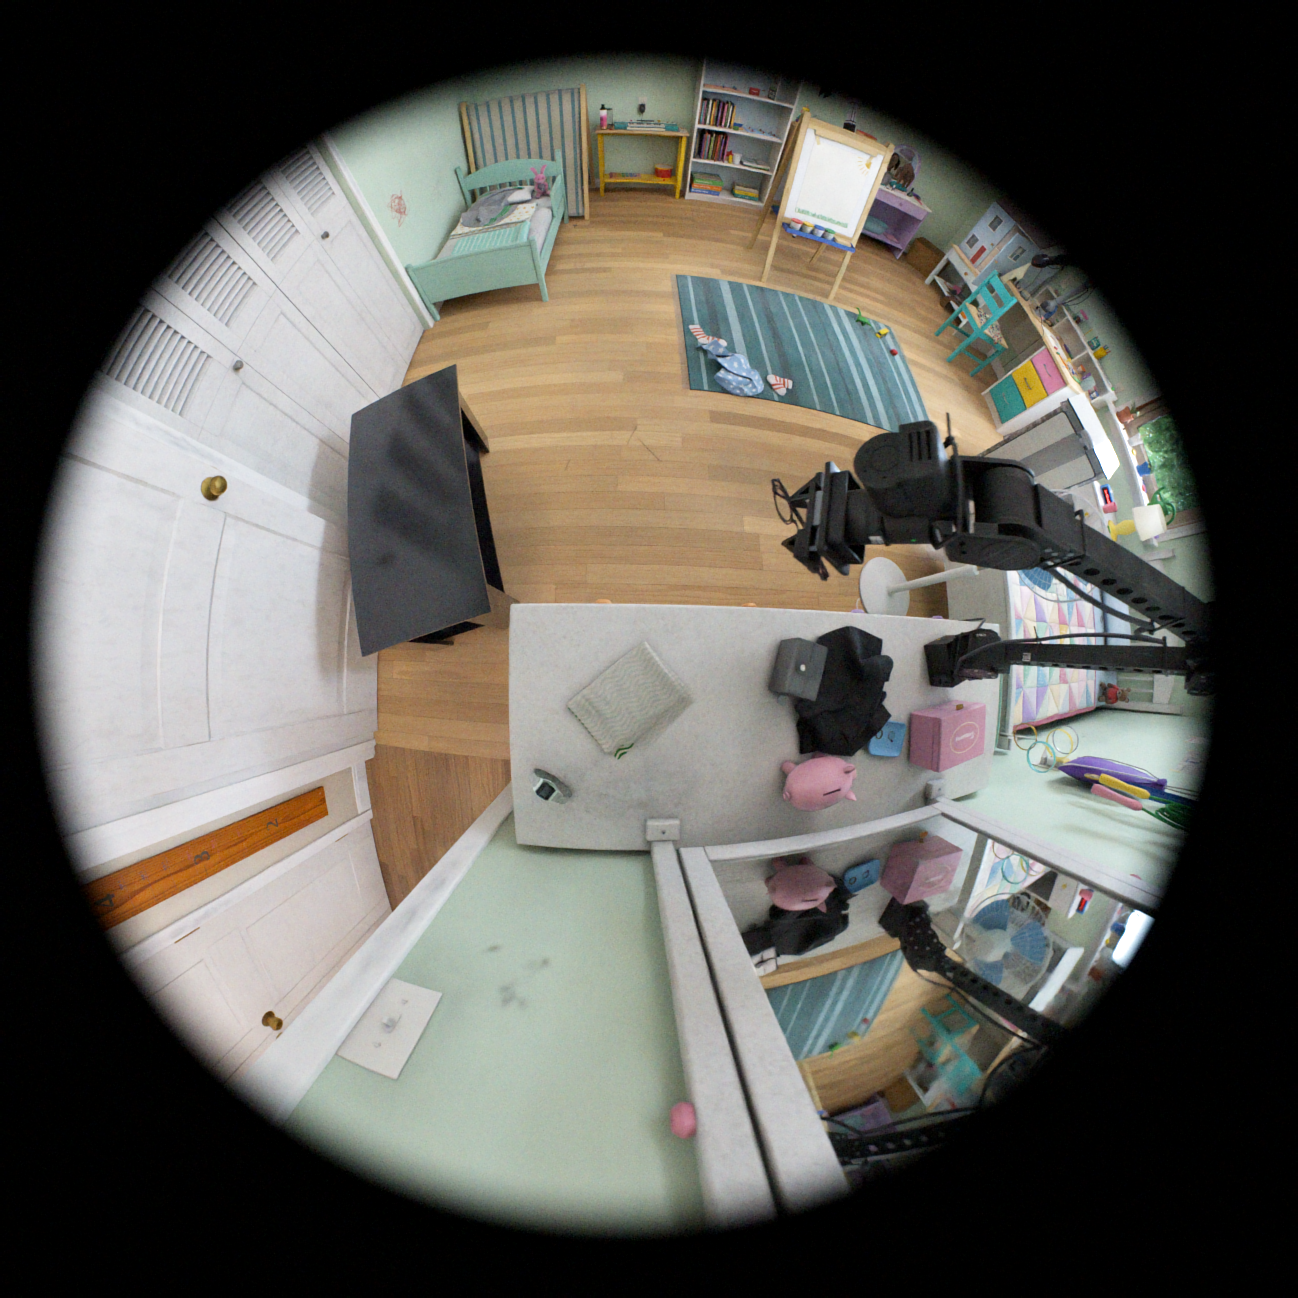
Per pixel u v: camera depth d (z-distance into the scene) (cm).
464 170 95.9
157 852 32.1
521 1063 16.6
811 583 139.7
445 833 135.5
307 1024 12.6
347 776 123.3
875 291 148.7
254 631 69.1
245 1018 33.8
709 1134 8.6
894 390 143.9
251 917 54.6
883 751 57.1
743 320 144.5
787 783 52.1
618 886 48.8
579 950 33.6
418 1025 17.9
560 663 58.4
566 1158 8.3
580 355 143.4
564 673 58.3
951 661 51.3
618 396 142.4
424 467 91.5
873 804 57.6
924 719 53.3
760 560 139.9
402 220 80.1
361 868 119.0
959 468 16.2
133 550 28.9
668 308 145.1
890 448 19.1
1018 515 14.0
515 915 39.4
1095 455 55.9
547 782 52.0
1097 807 31.1
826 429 142.5
